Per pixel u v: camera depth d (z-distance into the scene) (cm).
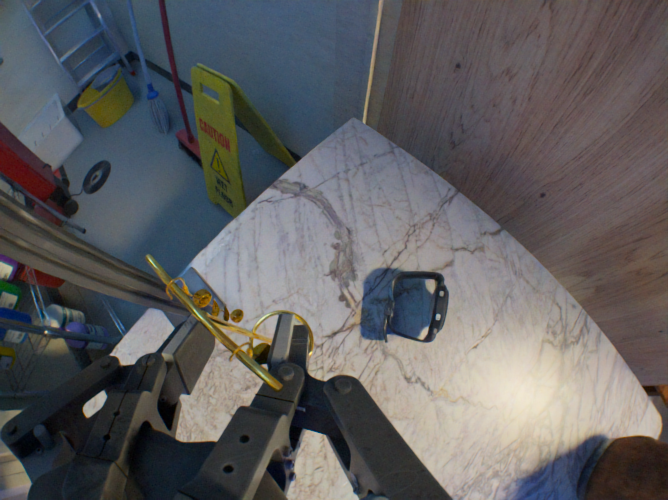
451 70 26.7
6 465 10.7
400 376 25.1
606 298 31.1
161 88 145.5
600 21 10.3
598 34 11.4
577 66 15.5
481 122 29.7
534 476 19.7
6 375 37.6
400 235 30.2
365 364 25.5
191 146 111.4
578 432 21.0
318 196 31.8
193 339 10.4
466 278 28.5
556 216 30.7
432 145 38.9
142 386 6.8
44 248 8.5
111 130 133.8
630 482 9.6
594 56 13.3
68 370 69.4
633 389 21.8
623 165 17.9
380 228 30.5
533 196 31.7
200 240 107.9
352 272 28.7
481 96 26.8
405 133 40.8
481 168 35.4
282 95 83.1
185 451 5.0
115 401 5.4
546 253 36.9
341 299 27.7
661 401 70.9
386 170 33.2
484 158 33.7
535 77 20.0
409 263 29.1
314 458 22.1
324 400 7.6
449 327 26.7
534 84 20.7
